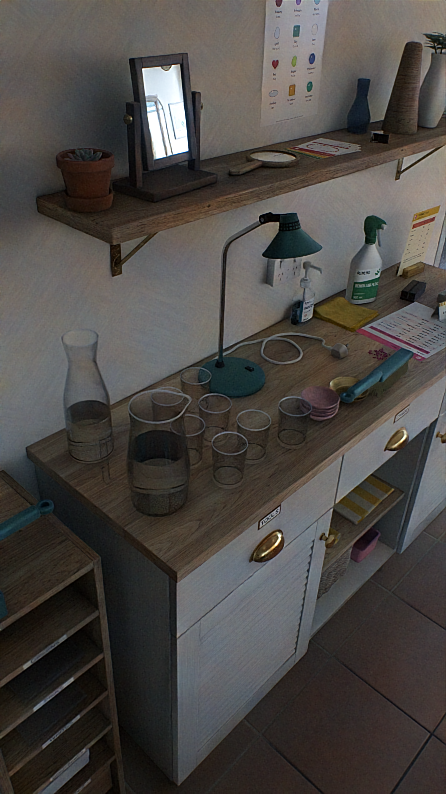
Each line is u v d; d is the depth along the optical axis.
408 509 1.988
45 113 1.024
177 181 1.117
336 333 1.733
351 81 1.576
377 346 1.680
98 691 1.286
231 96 1.304
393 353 1.652
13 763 1.165
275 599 1.459
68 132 1.068
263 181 1.193
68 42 1.004
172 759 1.434
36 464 1.277
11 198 1.042
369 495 1.929
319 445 1.321
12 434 1.248
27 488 1.337
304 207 1.649
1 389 1.184
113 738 1.397
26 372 1.210
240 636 1.387
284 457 1.285
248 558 1.246
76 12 0.993
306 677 1.838
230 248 1.499
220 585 1.204
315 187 1.648
